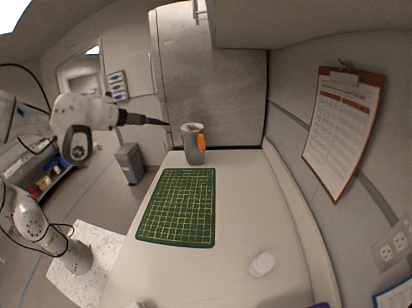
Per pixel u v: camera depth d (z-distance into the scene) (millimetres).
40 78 1455
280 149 677
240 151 917
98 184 2035
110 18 1109
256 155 860
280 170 611
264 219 475
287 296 214
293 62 436
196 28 605
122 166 1845
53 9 439
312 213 362
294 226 419
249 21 249
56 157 1921
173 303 242
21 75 946
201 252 392
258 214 499
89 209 1552
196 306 236
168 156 930
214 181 690
